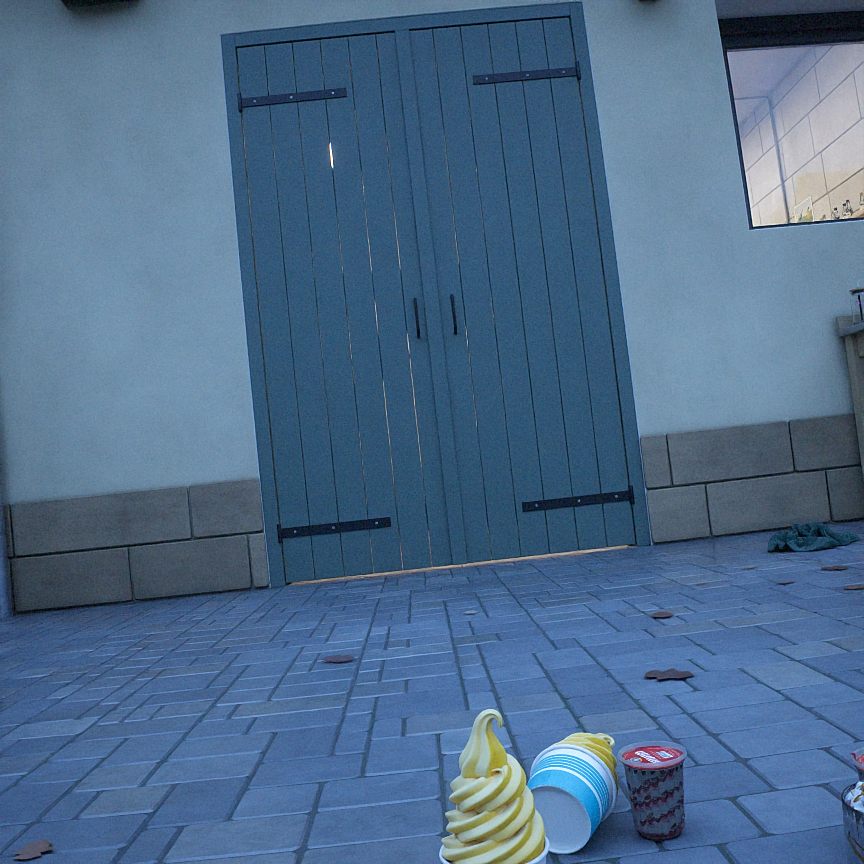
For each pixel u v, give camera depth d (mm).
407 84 3612
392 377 3554
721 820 858
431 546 3517
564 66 3649
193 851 921
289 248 3575
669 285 3593
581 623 2014
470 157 3616
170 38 3607
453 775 1083
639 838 841
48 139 3570
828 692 1244
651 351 3574
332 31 3630
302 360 3549
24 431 3496
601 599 2328
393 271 3580
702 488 3528
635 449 3554
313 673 1779
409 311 3571
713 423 3563
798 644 1567
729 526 3522
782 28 3923
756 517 3526
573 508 3555
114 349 3524
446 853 691
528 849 677
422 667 1732
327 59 3627
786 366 3584
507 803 694
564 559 3378
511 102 3634
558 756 868
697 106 3642
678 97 3642
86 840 977
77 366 3517
